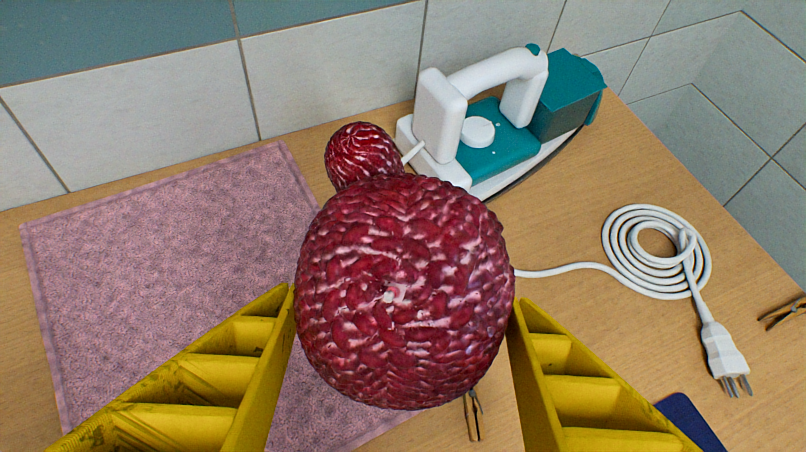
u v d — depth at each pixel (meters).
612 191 0.621
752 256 0.587
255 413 0.097
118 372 0.456
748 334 0.534
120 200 0.551
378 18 0.558
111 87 0.486
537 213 0.594
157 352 0.468
